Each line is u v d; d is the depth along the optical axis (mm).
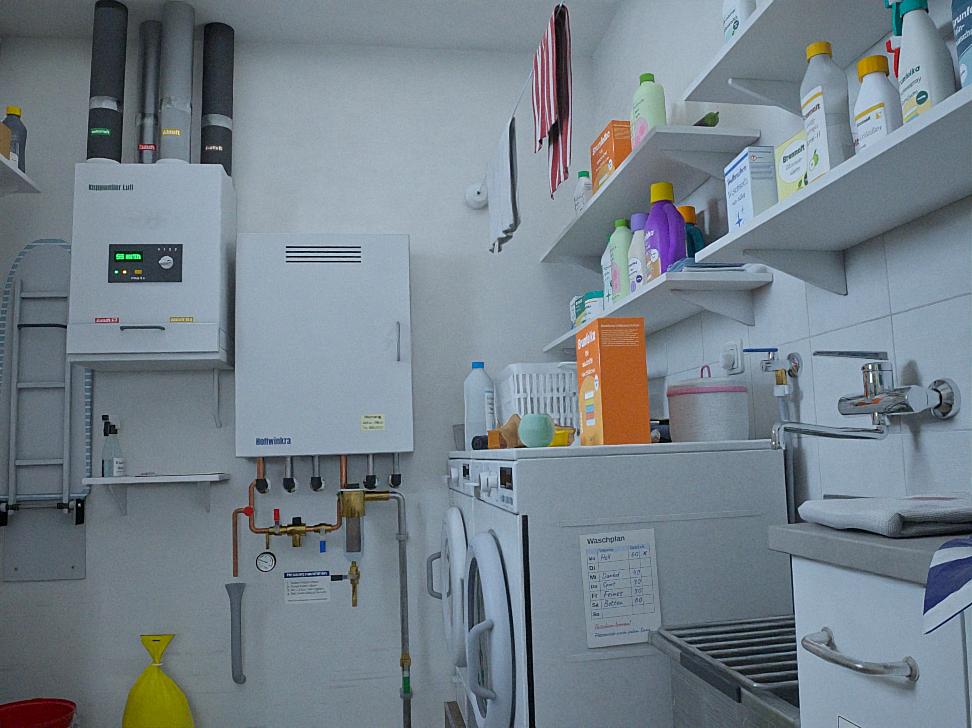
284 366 2418
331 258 2479
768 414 1690
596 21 2693
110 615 2451
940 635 621
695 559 1472
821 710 793
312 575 2564
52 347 2475
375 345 2470
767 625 1341
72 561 2446
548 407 2172
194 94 2685
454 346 2729
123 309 2289
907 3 981
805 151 1278
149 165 2349
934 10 1151
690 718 1237
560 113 1632
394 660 2576
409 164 2779
